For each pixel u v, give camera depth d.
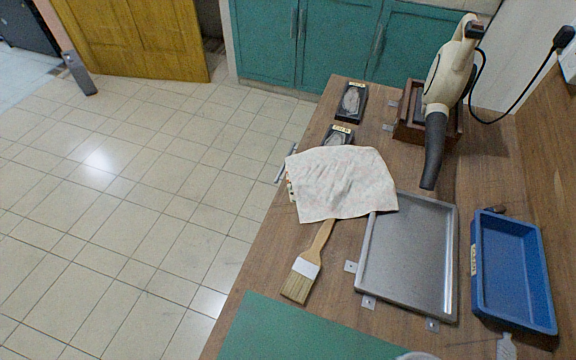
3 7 2.307
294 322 0.581
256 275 0.638
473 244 0.671
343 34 1.842
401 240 0.693
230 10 1.960
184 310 1.387
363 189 0.770
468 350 0.565
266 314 0.588
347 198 0.759
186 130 2.098
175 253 1.552
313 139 0.889
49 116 2.142
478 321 0.596
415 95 0.937
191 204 1.734
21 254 1.525
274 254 0.668
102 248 1.557
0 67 2.477
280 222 0.717
